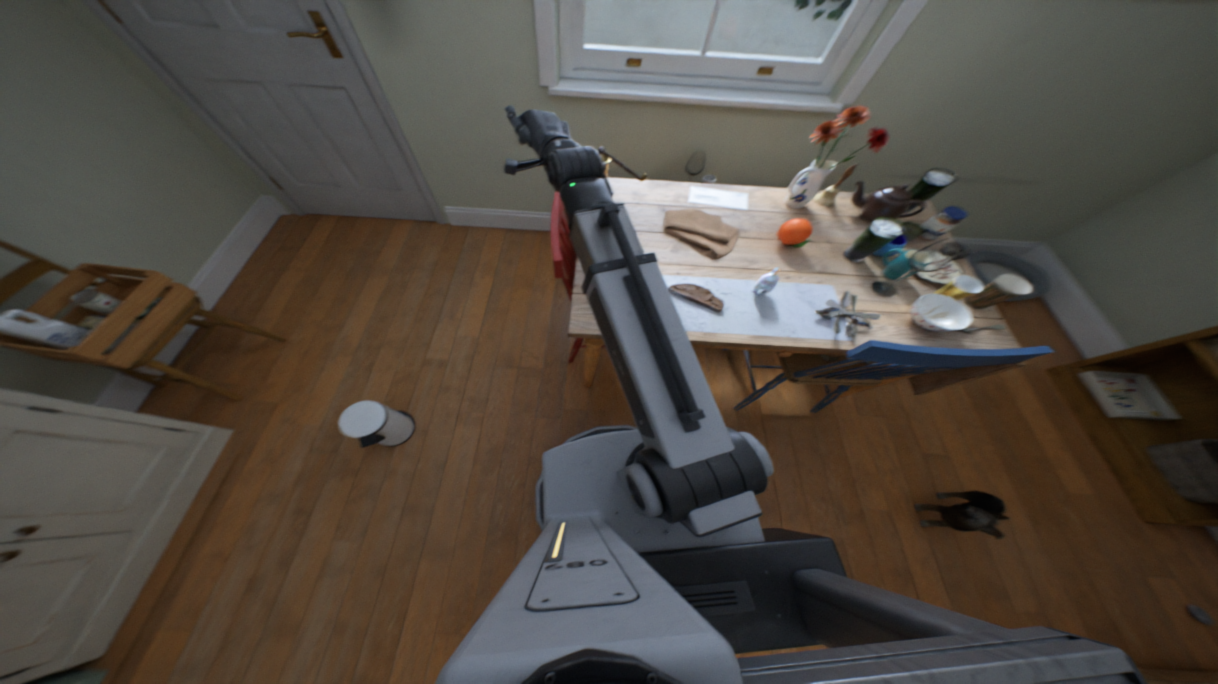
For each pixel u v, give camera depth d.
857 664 0.249
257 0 1.234
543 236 2.201
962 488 1.526
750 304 1.065
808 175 1.185
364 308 1.887
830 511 1.462
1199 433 1.510
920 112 1.459
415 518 1.398
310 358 1.730
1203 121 1.434
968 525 1.215
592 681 0.085
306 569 1.303
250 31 1.320
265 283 1.948
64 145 1.309
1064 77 1.316
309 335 1.794
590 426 1.608
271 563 1.309
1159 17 1.146
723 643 0.093
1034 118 1.457
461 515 1.409
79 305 1.250
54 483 1.037
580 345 1.597
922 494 1.508
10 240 1.206
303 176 1.950
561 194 0.510
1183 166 1.618
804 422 1.651
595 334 0.995
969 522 1.204
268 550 1.328
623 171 1.803
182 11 1.276
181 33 1.337
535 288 1.994
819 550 0.534
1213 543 1.451
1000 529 1.450
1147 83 1.320
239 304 1.873
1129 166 1.632
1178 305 1.611
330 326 1.825
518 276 2.033
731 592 0.503
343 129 1.674
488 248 2.134
